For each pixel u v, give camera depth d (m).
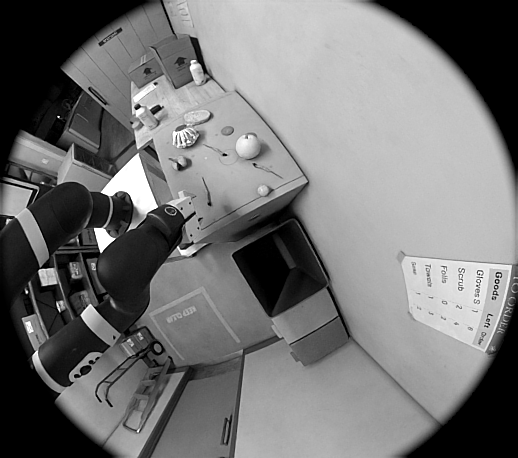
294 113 0.326
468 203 0.066
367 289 0.454
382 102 0.117
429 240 0.160
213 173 0.484
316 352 0.848
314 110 0.259
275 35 0.131
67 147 0.821
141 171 0.472
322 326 0.864
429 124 0.074
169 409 0.680
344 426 0.270
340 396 0.477
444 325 0.127
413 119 0.092
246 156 0.447
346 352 0.785
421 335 0.205
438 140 0.075
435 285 0.159
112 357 0.907
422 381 0.158
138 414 0.498
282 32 0.115
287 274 1.350
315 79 0.185
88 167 0.859
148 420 0.453
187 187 0.481
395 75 0.064
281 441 0.306
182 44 0.288
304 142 0.381
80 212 0.161
